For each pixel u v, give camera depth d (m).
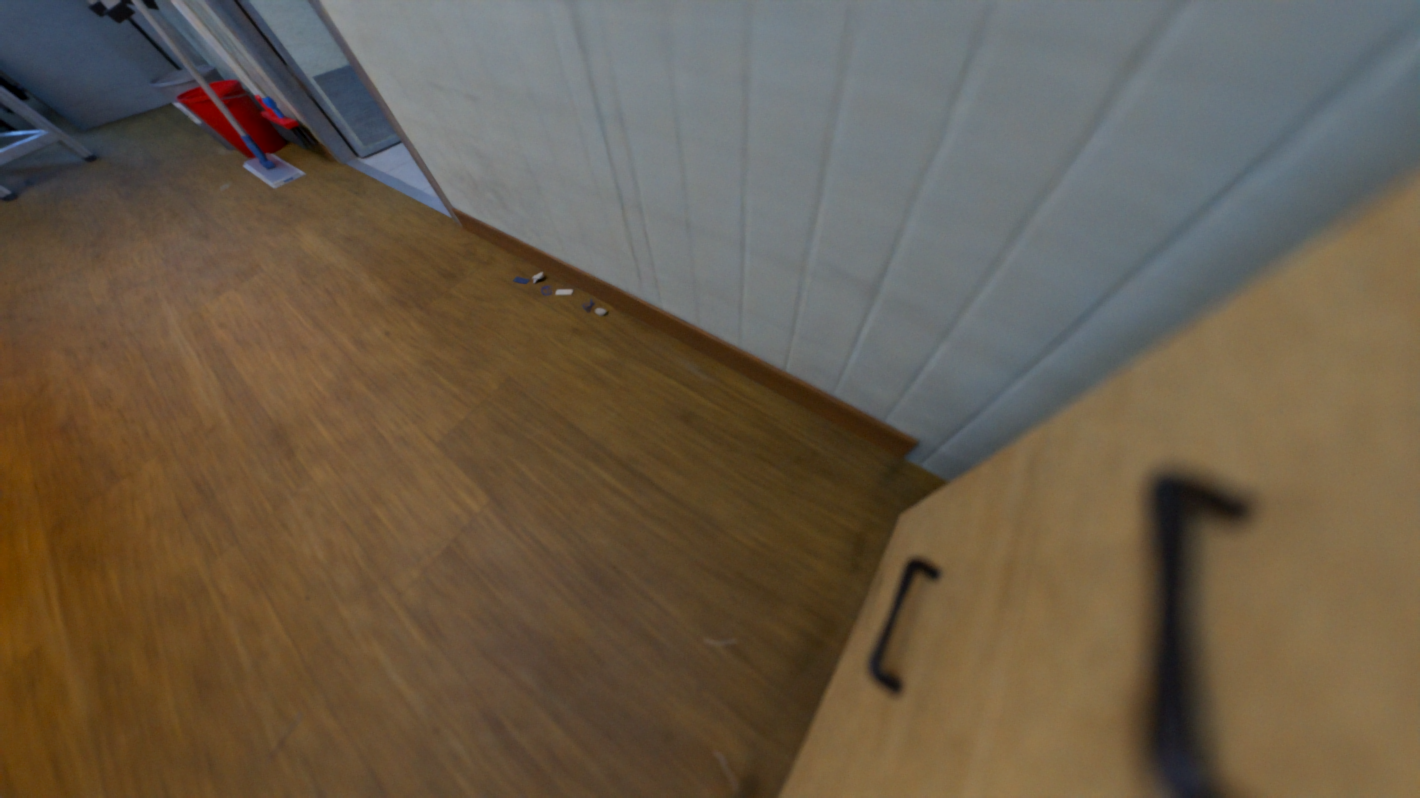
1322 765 0.081
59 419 0.710
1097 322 0.309
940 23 0.234
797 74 0.308
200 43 1.323
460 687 0.462
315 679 0.464
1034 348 0.361
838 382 0.596
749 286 0.552
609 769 0.417
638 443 0.663
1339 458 0.106
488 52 0.490
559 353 0.781
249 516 0.590
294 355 0.798
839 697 0.407
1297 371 0.130
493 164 0.709
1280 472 0.120
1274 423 0.129
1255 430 0.135
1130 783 0.116
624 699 0.456
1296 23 0.158
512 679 0.468
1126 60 0.198
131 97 1.884
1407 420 0.095
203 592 0.523
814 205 0.394
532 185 0.685
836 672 0.461
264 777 0.406
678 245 0.575
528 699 0.456
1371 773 0.074
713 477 0.626
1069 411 0.270
